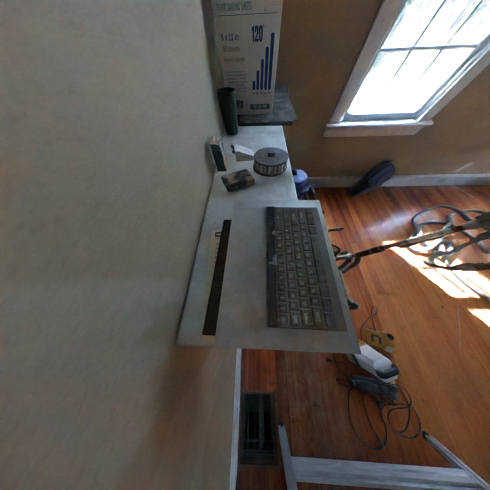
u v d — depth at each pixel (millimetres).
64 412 88
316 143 1274
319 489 717
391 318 1080
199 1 304
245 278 212
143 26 151
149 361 158
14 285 70
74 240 93
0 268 66
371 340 974
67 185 90
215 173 397
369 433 803
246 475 744
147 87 157
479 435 788
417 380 906
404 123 1077
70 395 91
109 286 115
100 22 109
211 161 384
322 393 889
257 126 532
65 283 89
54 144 84
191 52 265
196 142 287
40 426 78
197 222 290
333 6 646
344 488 716
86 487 99
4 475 67
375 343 967
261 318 185
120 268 125
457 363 941
